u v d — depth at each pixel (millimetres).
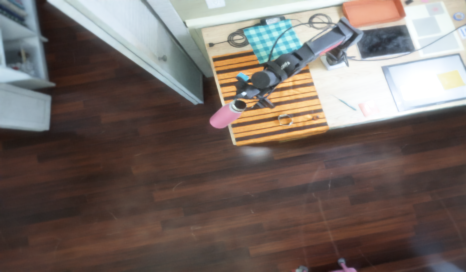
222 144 2236
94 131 2247
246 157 2220
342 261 2026
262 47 1426
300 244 2111
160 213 2143
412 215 2153
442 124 2276
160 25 1386
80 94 2298
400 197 2175
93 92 2302
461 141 2254
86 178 2184
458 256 2104
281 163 2214
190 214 2143
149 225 2127
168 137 2243
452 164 2222
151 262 2083
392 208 2161
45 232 2113
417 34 1446
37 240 2103
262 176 2196
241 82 1010
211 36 1437
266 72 881
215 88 2315
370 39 1430
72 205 2148
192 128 2257
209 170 2201
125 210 2145
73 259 2082
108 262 2080
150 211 2145
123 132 2247
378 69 1413
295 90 1390
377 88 1396
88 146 2226
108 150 2222
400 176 2203
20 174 2185
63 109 2276
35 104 2125
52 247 2096
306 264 2088
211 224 2132
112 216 2137
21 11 2227
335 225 2137
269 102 1006
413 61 1412
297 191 2178
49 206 2146
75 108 2278
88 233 2115
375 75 1407
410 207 2163
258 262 2088
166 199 2161
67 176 2185
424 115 2288
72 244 2100
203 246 2104
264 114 1368
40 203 2149
